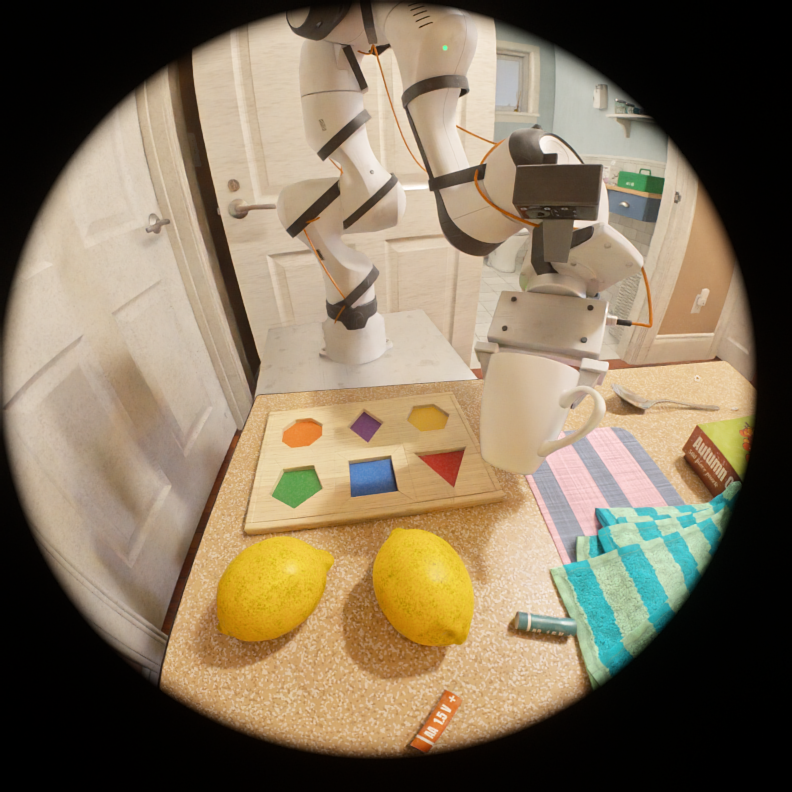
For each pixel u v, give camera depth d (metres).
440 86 0.357
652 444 0.401
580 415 0.458
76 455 0.640
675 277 1.509
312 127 0.525
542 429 0.273
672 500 0.327
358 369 0.756
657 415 0.445
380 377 0.724
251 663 0.236
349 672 0.231
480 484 0.360
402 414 0.465
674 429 0.419
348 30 0.392
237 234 1.080
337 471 0.387
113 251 0.783
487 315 2.458
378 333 0.780
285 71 0.864
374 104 0.981
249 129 0.931
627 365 1.814
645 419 0.441
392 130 1.043
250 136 0.943
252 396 1.500
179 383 1.090
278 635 0.230
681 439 0.402
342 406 0.487
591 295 0.353
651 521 0.288
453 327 1.550
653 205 1.735
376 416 0.464
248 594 0.224
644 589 0.233
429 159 0.422
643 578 0.240
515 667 0.224
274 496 0.369
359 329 0.739
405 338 0.870
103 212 0.740
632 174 1.796
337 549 0.319
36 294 0.545
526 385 0.275
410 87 0.372
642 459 0.381
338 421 0.460
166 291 1.035
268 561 0.241
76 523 0.608
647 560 0.253
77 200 0.646
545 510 0.338
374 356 0.784
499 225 0.381
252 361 1.572
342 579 0.294
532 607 0.261
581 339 0.309
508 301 0.361
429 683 0.222
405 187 1.159
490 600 0.270
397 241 1.263
